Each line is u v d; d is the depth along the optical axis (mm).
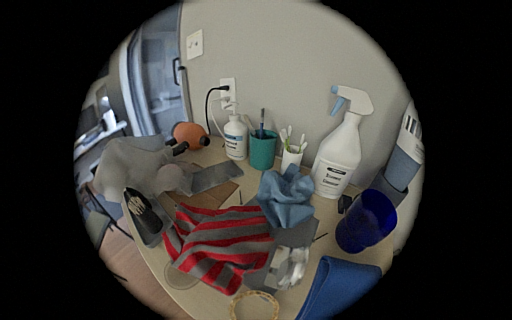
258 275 145
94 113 978
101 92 886
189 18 282
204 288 124
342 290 92
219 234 180
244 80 343
